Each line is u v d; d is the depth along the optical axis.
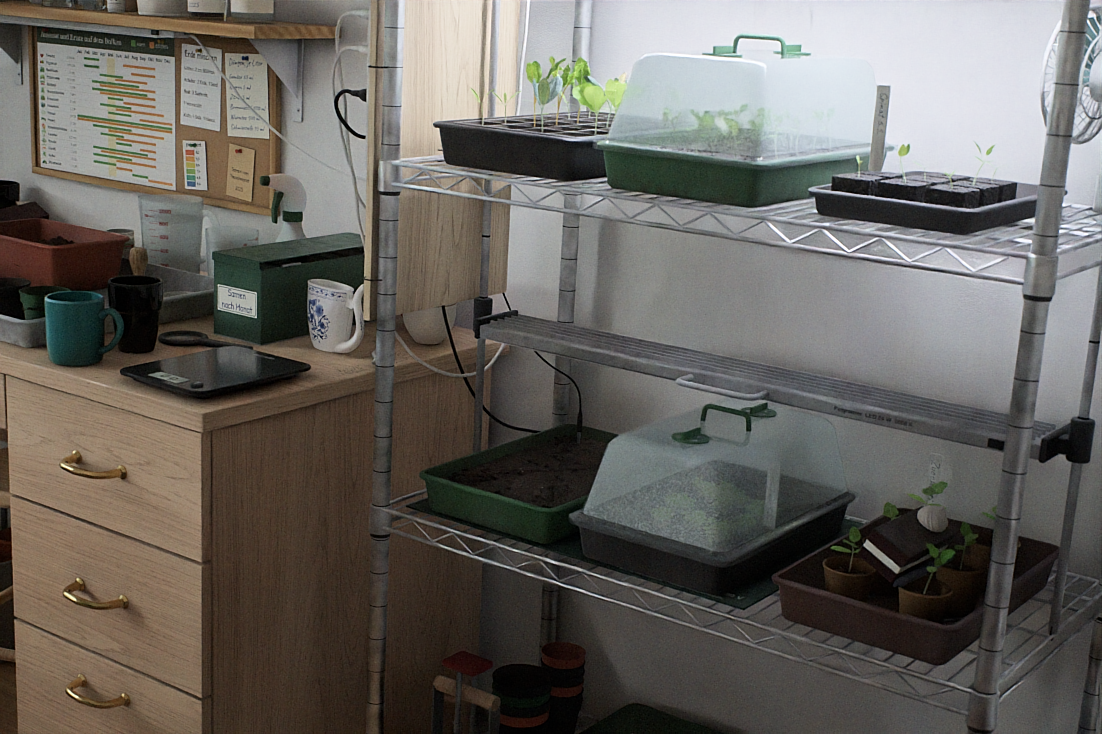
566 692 2.511
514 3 2.280
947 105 2.116
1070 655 2.149
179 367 2.237
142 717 2.295
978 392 2.161
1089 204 2.029
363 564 2.427
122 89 3.063
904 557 1.817
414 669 2.581
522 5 2.491
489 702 2.273
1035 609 2.167
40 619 2.402
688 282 2.401
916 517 1.895
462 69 2.217
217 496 2.153
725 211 1.810
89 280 2.749
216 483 2.147
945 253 2.154
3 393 2.356
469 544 2.635
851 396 1.964
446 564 2.595
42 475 2.335
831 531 2.171
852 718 2.366
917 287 2.186
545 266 2.554
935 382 2.195
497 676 2.450
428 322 2.481
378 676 2.281
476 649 2.710
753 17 2.260
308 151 2.816
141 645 2.267
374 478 2.210
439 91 2.187
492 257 2.354
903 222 1.742
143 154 3.060
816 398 1.980
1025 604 2.174
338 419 2.318
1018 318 2.110
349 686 2.457
